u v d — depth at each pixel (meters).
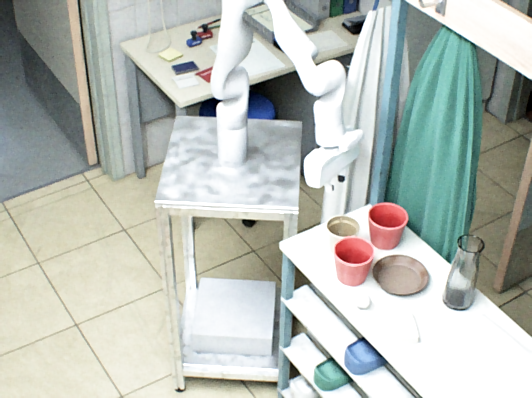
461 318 2.106
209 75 3.430
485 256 3.694
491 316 2.111
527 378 1.947
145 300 3.469
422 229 2.375
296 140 2.749
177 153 2.687
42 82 4.417
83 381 3.132
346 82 2.187
